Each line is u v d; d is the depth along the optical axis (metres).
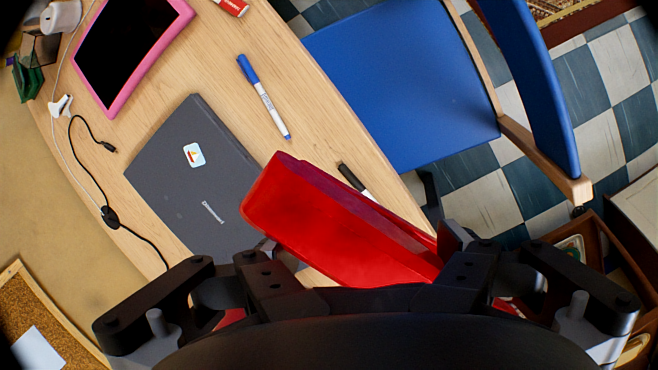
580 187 0.336
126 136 0.495
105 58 0.411
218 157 0.455
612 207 1.028
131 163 0.489
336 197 0.128
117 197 0.567
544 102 0.343
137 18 0.374
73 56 0.416
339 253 0.124
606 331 0.051
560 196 1.159
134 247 0.626
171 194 0.502
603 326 0.052
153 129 0.479
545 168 0.436
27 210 0.463
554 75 0.293
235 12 0.364
